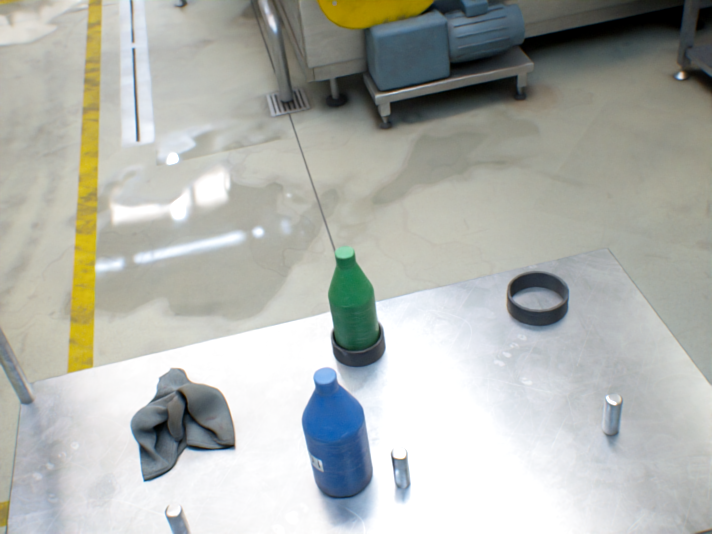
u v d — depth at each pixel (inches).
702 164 122.57
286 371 57.35
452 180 126.53
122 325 110.02
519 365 55.43
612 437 50.31
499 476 49.11
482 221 118.19
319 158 135.26
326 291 110.62
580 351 55.77
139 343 107.06
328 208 124.63
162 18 185.42
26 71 172.40
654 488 47.40
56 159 144.25
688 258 107.70
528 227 116.04
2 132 153.72
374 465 50.67
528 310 57.30
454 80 136.31
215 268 116.87
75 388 58.37
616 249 110.55
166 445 53.11
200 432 53.48
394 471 48.43
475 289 61.47
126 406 56.56
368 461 48.74
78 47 178.61
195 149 141.67
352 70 142.03
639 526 45.74
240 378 57.34
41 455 54.16
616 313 58.05
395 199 124.47
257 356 58.75
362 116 143.79
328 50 137.70
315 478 49.33
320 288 111.21
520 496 47.95
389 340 58.50
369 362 56.80
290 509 48.98
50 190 136.95
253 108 150.15
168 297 113.27
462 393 54.16
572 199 119.71
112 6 193.90
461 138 135.06
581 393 53.09
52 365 105.78
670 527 45.50
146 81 162.96
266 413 54.72
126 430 54.95
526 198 121.09
